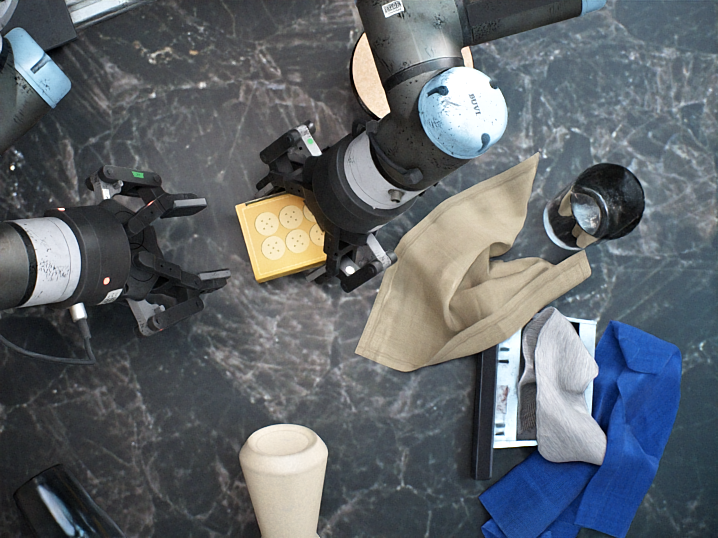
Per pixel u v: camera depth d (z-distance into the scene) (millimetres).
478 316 1257
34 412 1293
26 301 1033
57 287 1043
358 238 1180
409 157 1051
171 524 1284
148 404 1295
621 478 1264
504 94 1323
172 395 1295
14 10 1293
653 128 1321
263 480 1187
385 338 1300
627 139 1320
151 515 1285
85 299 1068
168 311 1120
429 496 1287
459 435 1293
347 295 1305
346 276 1224
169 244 1309
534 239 1310
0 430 1292
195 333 1301
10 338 1300
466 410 1295
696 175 1317
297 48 1327
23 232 1027
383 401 1296
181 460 1290
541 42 1328
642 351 1287
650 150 1319
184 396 1295
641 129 1321
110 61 1325
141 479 1288
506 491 1276
